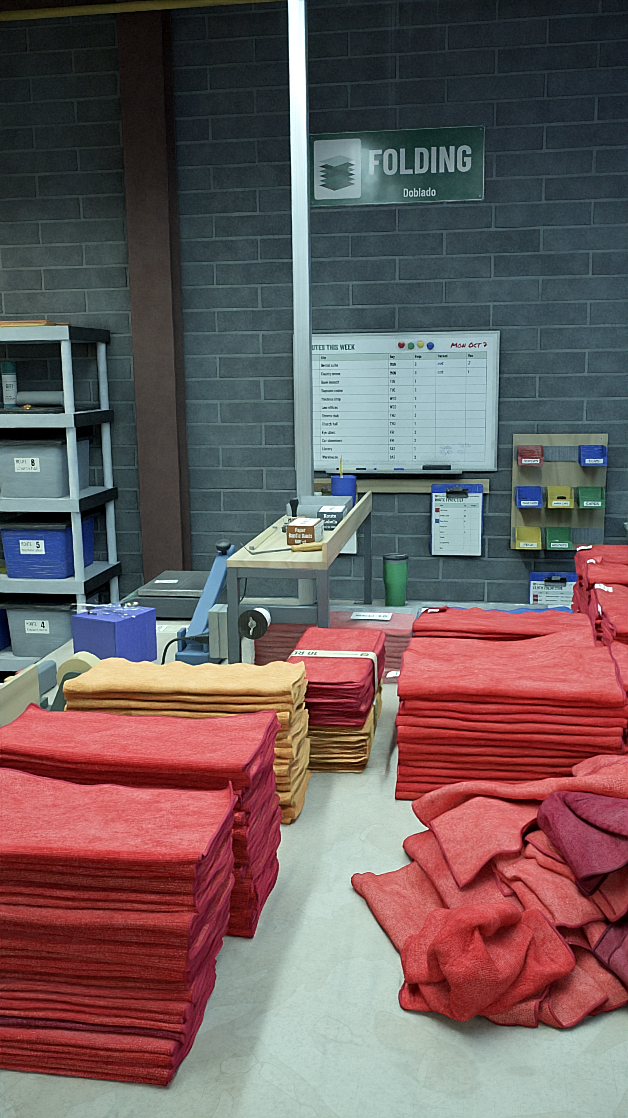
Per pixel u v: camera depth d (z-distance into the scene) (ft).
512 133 13.409
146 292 14.111
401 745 5.798
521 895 4.226
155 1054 3.511
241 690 5.470
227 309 14.478
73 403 13.603
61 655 8.900
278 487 14.857
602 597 8.105
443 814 4.908
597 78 13.115
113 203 14.436
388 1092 3.480
